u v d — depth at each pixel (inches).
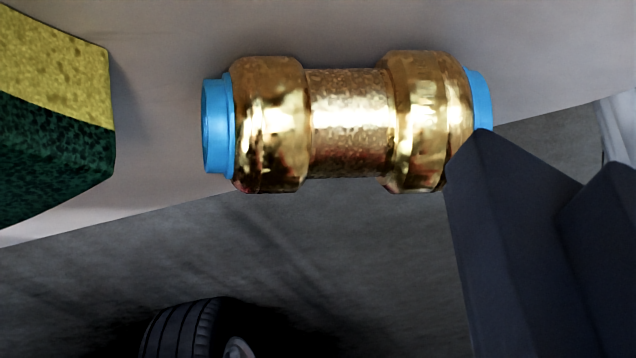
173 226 86.83
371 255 102.50
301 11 6.89
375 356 148.72
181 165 8.99
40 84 6.30
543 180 3.66
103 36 6.84
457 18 7.28
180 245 91.59
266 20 6.94
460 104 6.98
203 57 7.28
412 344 144.62
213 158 6.95
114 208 9.71
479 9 7.20
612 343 2.78
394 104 7.03
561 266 3.12
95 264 93.15
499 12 7.28
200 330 98.35
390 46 7.52
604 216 3.13
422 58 7.17
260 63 6.98
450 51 7.73
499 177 3.42
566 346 2.70
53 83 6.41
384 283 112.84
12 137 5.94
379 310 123.78
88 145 6.44
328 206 87.62
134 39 6.93
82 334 114.87
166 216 84.41
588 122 78.47
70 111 6.43
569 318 2.85
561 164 86.11
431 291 118.90
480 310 2.92
